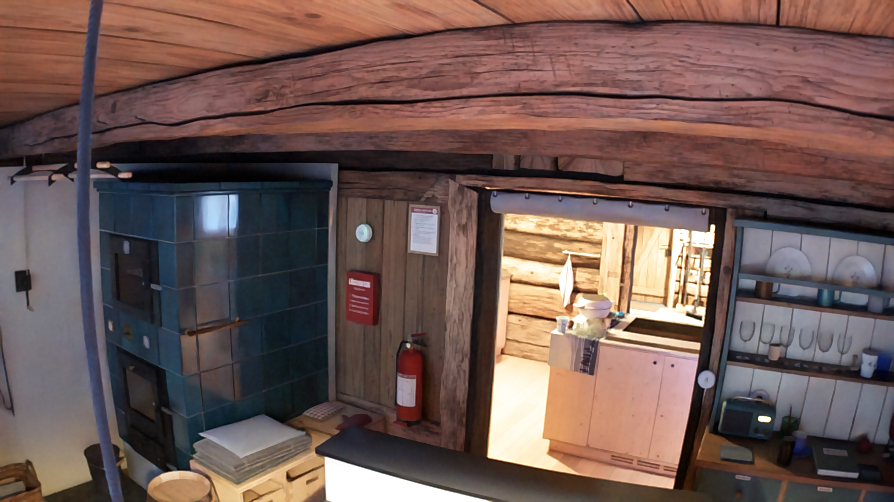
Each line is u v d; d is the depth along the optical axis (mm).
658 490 1480
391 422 3469
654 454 3632
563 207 2735
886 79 538
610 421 3788
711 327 2431
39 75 1060
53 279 2820
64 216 2848
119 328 2937
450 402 3220
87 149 216
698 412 2489
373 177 3344
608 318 4157
